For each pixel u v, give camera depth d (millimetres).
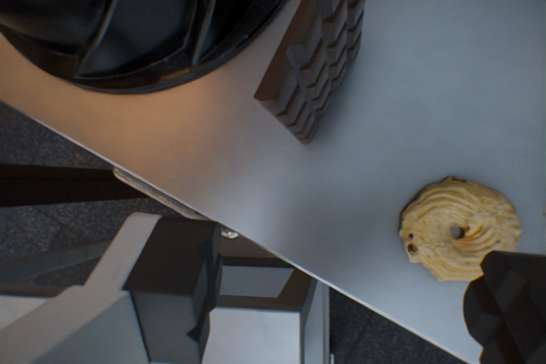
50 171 602
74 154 1214
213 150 236
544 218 201
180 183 239
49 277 1229
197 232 57
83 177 654
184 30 220
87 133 252
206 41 219
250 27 225
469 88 209
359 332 1048
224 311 316
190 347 55
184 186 239
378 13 218
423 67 213
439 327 211
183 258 53
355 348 1049
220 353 317
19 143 1252
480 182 207
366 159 218
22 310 352
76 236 1211
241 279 777
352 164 220
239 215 232
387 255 216
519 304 53
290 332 306
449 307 210
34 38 229
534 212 202
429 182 212
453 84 210
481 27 208
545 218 201
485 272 62
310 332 852
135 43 211
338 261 221
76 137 253
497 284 58
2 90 264
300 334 306
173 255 53
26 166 571
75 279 1211
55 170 618
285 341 307
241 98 232
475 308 64
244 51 232
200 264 52
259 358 311
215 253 60
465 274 198
